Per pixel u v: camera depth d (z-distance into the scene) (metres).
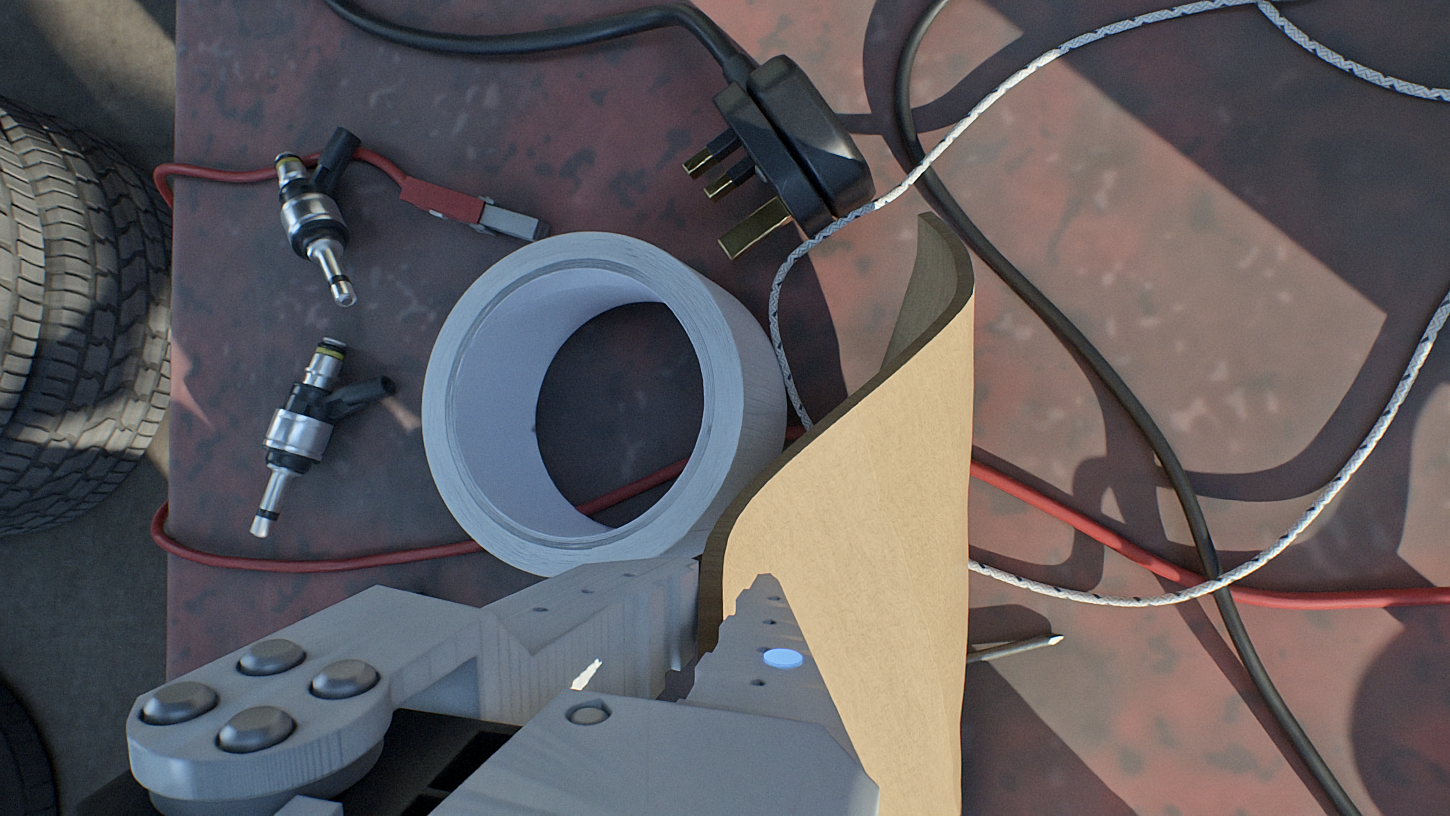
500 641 0.110
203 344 0.376
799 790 0.082
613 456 0.317
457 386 0.281
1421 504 0.246
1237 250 0.265
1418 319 0.250
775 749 0.088
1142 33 0.277
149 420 1.492
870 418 0.200
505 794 0.081
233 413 0.368
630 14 0.317
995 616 0.276
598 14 0.334
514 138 0.340
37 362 1.316
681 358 0.313
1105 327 0.273
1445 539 0.244
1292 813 0.249
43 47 1.688
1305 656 0.251
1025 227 0.283
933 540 0.221
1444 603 0.237
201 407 0.373
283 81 0.375
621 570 0.153
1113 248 0.275
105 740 1.510
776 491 0.185
